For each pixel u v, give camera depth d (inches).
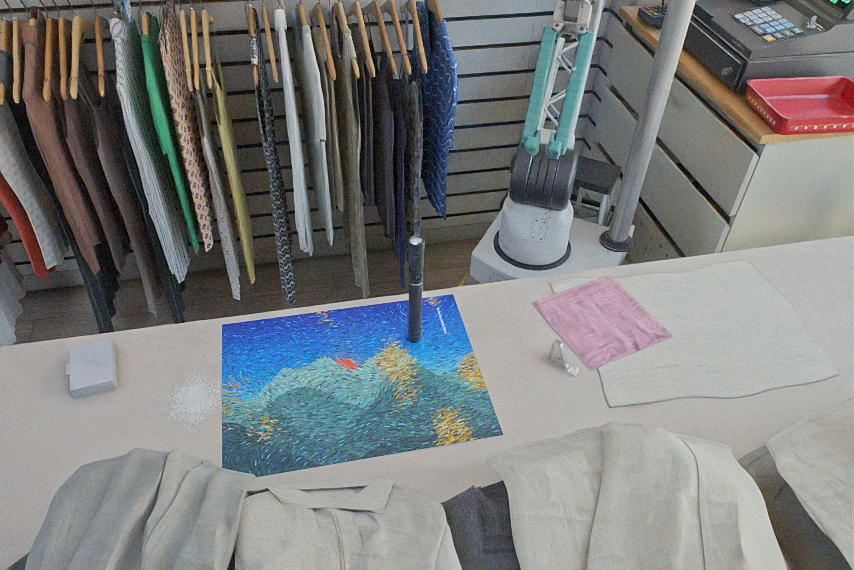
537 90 57.23
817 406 48.76
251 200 99.86
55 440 45.06
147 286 84.71
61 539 31.67
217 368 49.89
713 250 73.25
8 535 40.21
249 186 98.22
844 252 61.67
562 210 67.22
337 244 108.59
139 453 34.20
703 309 55.72
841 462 39.97
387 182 83.65
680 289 57.41
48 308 99.56
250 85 88.23
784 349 52.68
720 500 34.57
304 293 103.27
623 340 52.88
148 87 66.07
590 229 74.66
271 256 107.38
